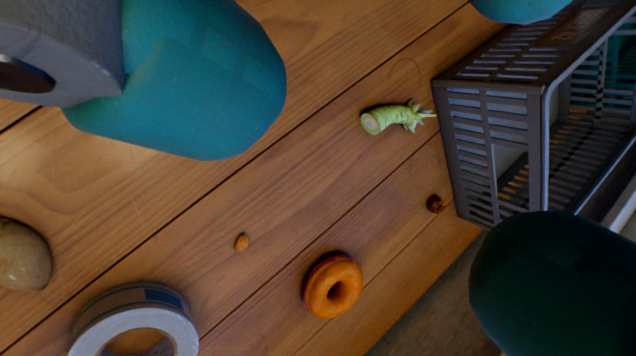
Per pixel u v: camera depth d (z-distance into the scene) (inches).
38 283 10.71
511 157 26.36
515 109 24.46
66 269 11.78
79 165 11.03
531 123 14.93
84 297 12.43
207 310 15.68
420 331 24.47
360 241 19.93
